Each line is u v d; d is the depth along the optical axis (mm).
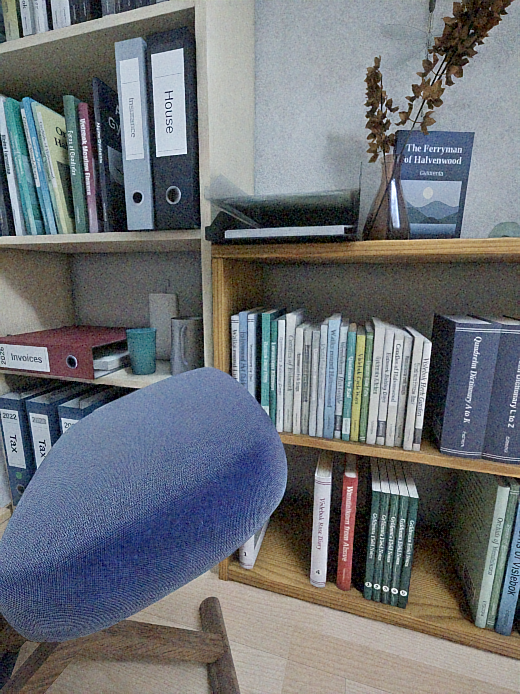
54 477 320
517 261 672
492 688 563
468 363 543
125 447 323
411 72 727
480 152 720
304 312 724
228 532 237
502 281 733
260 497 255
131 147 613
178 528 226
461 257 566
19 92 818
